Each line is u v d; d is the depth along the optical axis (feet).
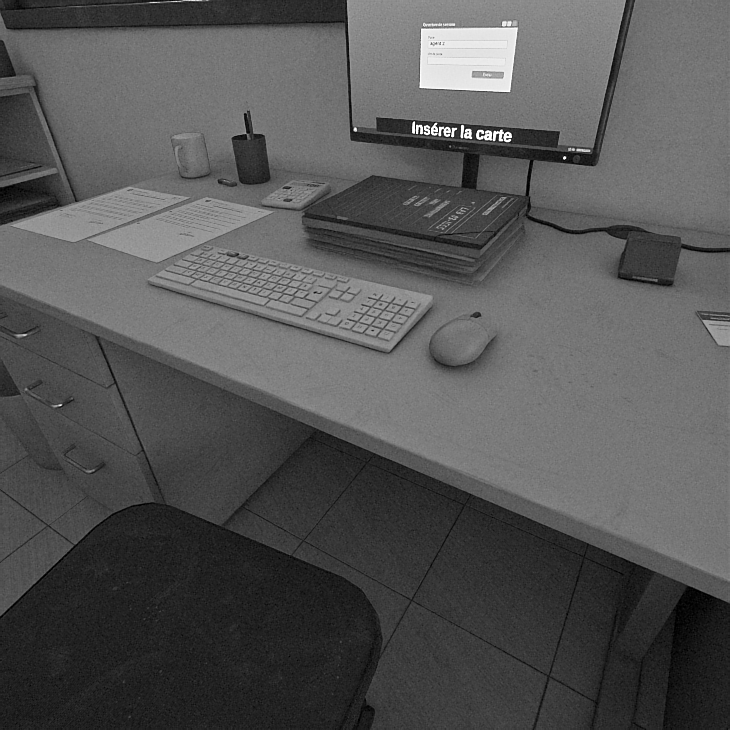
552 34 2.547
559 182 3.292
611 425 1.631
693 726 2.481
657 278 2.394
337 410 1.731
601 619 3.497
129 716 1.742
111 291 2.529
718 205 2.904
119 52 4.749
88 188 6.176
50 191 6.492
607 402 1.724
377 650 1.987
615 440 1.575
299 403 1.768
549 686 3.163
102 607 2.066
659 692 3.119
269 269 2.534
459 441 1.591
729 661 2.307
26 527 4.267
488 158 3.453
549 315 2.212
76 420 3.419
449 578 3.777
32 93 5.668
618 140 2.999
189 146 4.053
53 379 3.240
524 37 2.617
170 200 3.724
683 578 1.256
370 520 4.224
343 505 4.359
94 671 1.865
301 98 3.978
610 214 3.230
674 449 1.536
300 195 3.557
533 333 2.096
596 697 3.107
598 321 2.158
